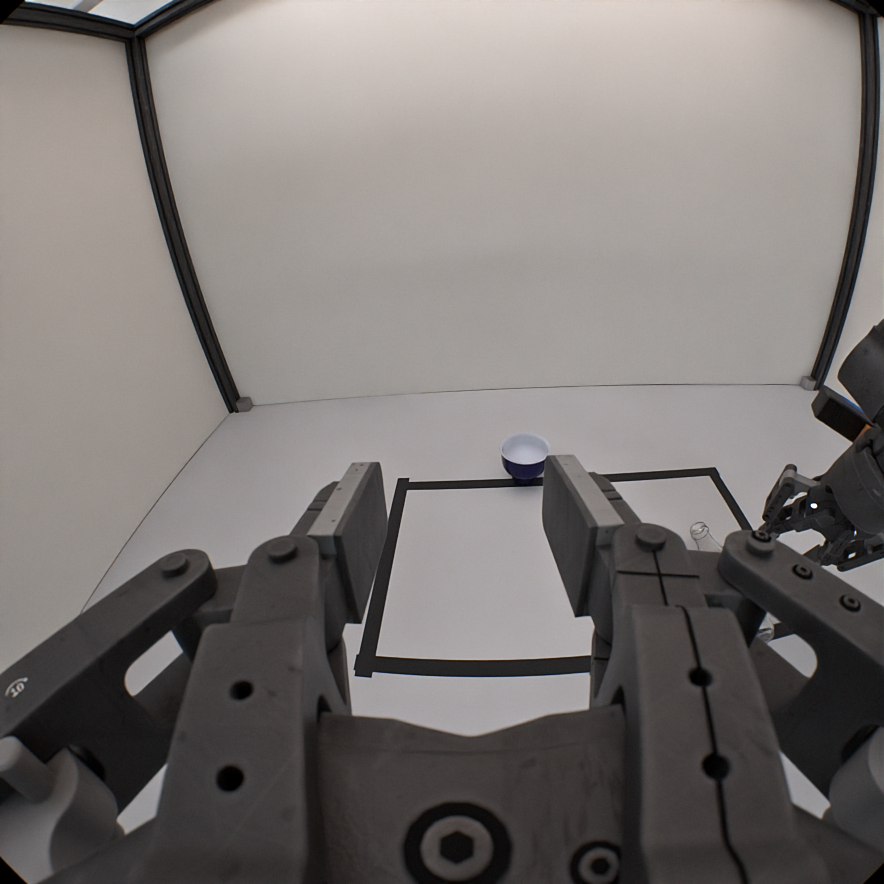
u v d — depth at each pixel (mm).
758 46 315
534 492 538
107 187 425
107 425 493
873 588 295
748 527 424
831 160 398
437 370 773
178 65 403
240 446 718
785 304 595
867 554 212
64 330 399
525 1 355
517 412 710
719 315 637
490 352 740
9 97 190
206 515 561
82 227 397
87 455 451
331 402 819
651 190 523
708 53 353
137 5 519
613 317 672
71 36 229
